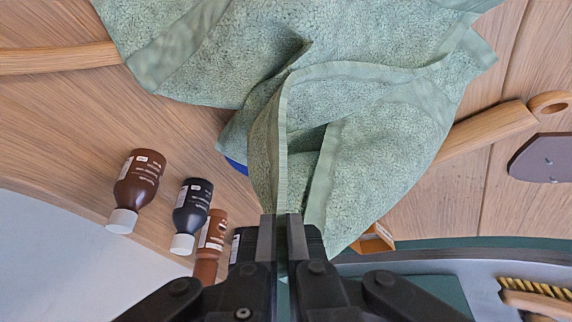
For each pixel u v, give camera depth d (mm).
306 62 158
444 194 382
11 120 286
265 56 178
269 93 181
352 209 167
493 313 771
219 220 435
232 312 71
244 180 383
